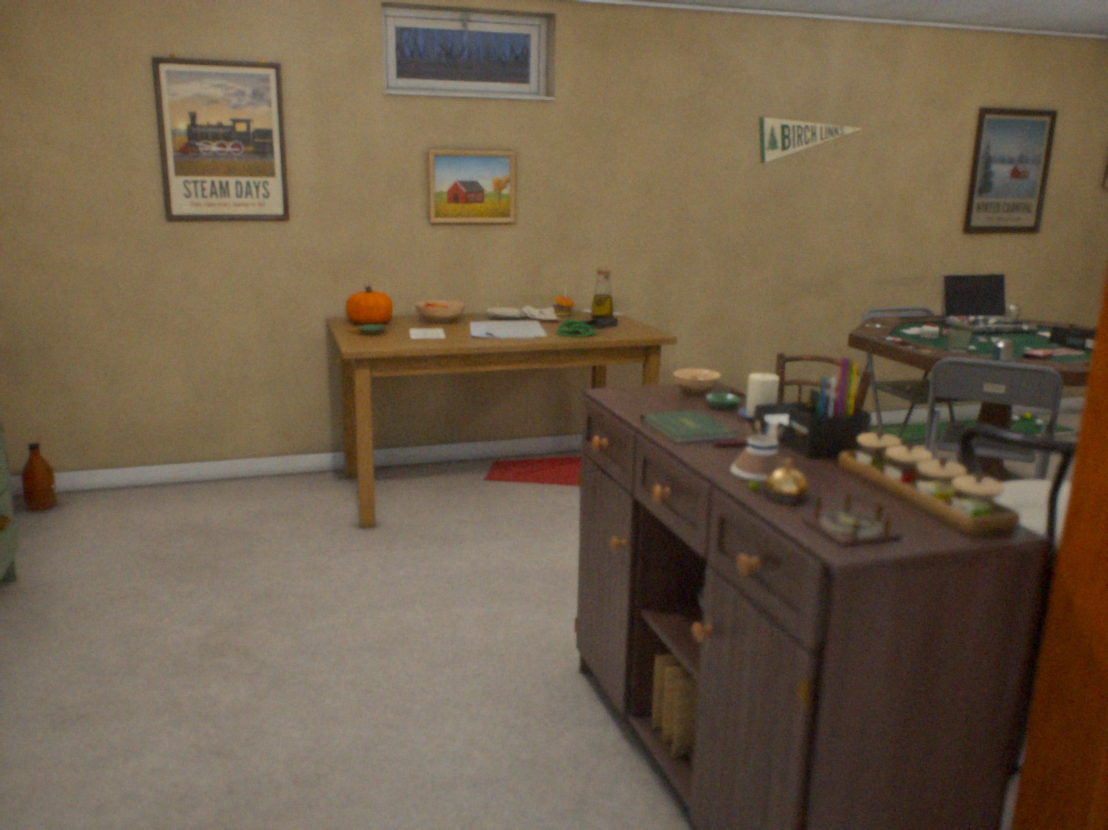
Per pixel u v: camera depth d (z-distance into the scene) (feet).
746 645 5.594
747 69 15.076
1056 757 5.128
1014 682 5.356
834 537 4.991
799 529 5.158
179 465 13.929
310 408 14.348
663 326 15.799
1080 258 18.124
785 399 16.911
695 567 7.514
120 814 6.934
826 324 16.765
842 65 15.561
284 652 9.246
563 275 15.030
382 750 7.737
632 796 7.225
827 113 15.704
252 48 12.833
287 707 8.320
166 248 13.153
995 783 5.528
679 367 16.091
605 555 7.883
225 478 14.185
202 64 12.668
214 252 13.357
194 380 13.725
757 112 15.319
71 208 12.667
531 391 15.378
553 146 14.443
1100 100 17.314
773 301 16.316
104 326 13.170
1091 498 4.802
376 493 13.696
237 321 13.695
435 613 10.094
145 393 13.566
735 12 14.771
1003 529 5.181
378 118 13.563
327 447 14.585
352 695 8.524
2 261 12.581
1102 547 4.757
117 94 12.485
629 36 14.361
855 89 15.746
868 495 5.712
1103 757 4.836
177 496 13.440
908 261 16.948
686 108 14.934
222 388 13.875
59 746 7.718
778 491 5.556
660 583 7.452
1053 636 5.095
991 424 13.074
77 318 13.039
